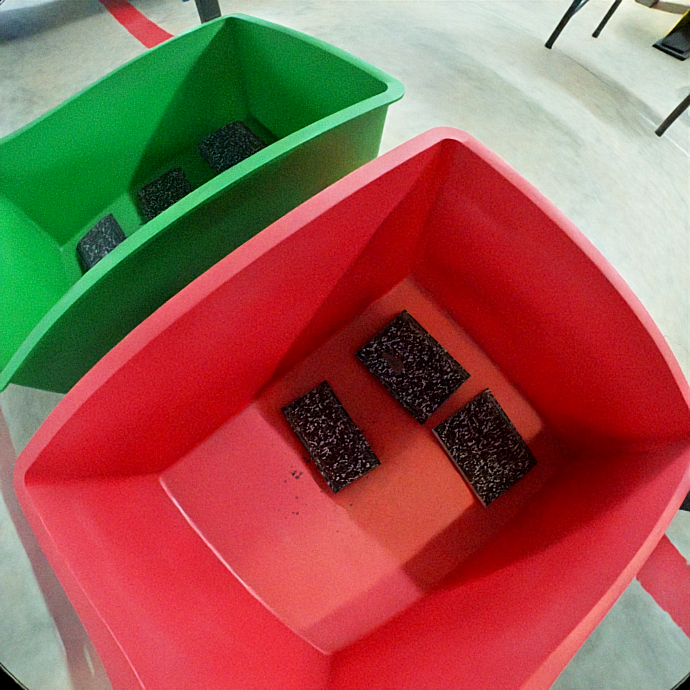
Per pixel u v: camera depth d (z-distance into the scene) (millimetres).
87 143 387
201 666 177
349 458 397
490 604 266
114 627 152
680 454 206
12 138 288
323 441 402
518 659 160
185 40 353
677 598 338
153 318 215
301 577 373
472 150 260
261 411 430
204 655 192
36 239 406
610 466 312
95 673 304
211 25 355
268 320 306
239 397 400
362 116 273
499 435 406
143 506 329
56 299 407
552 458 416
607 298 240
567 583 209
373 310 470
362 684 231
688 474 183
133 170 504
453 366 433
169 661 161
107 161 448
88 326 268
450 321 467
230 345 292
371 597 366
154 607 205
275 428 425
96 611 151
